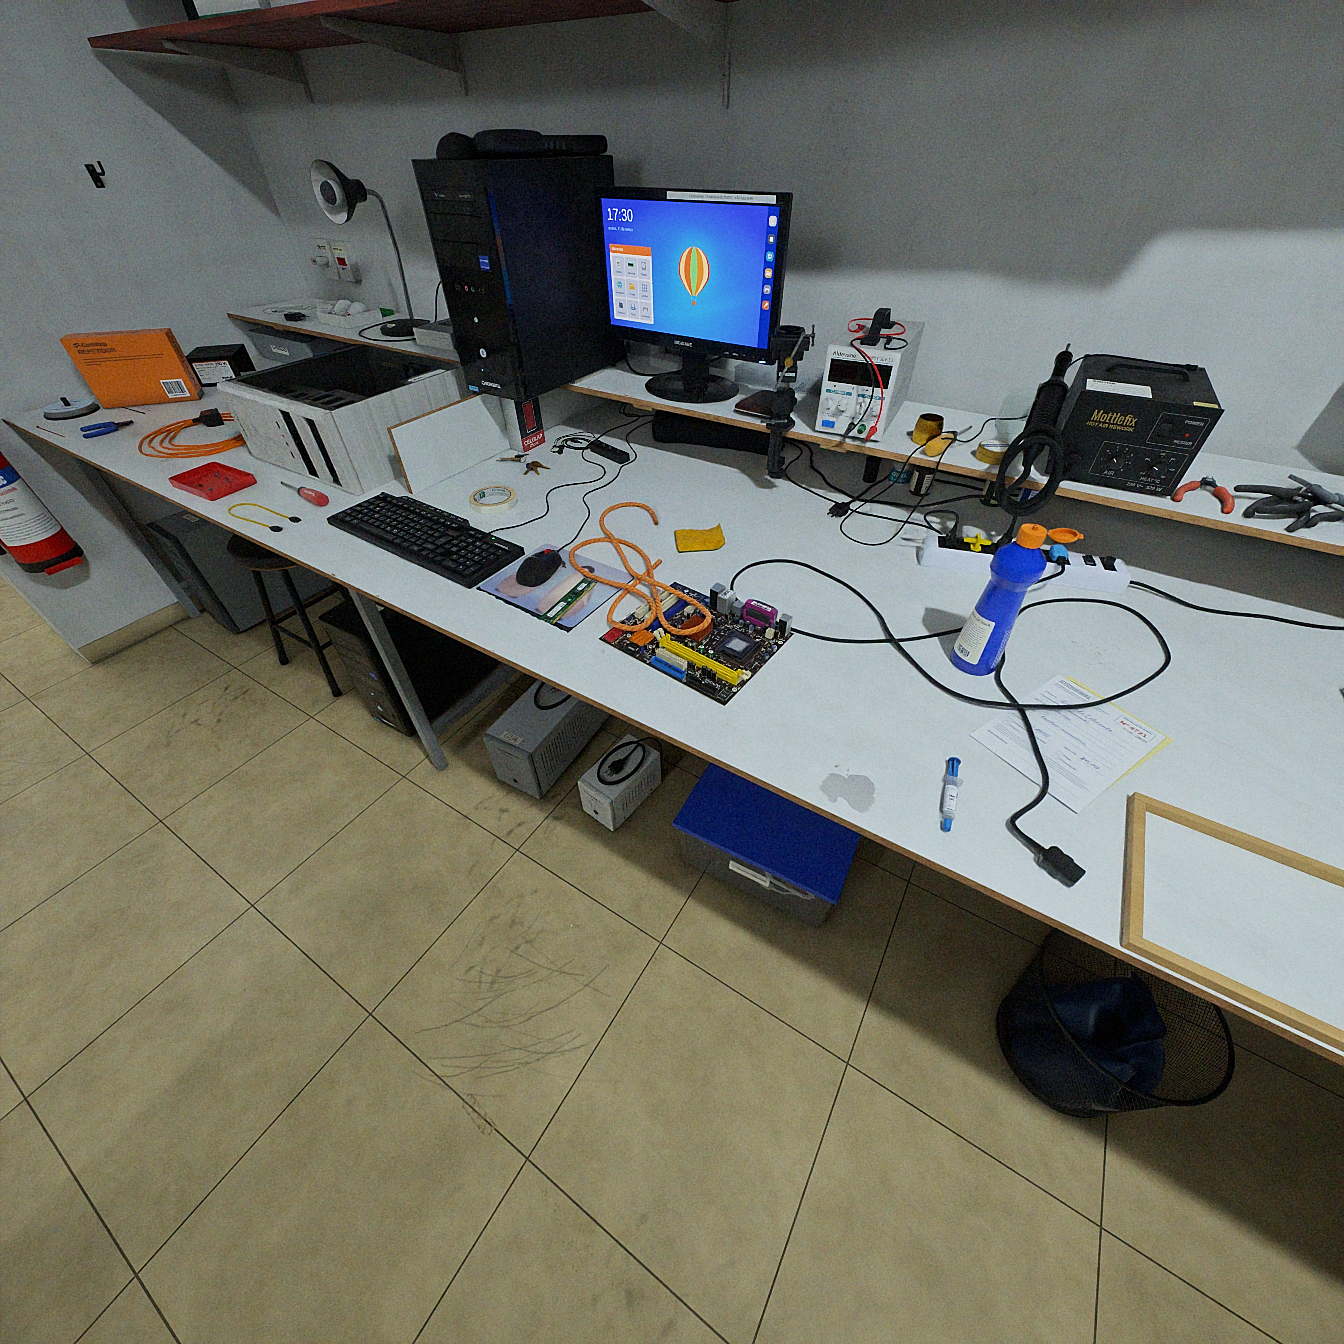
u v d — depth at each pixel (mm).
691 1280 934
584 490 1304
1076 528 1166
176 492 1308
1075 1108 1048
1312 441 1021
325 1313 910
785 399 1128
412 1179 1027
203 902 1401
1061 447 919
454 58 1398
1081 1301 915
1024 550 726
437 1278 937
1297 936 573
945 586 1019
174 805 1606
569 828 1546
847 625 940
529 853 1492
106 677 1991
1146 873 623
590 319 1358
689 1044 1177
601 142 1201
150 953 1314
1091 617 952
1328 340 944
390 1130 1077
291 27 1283
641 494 1288
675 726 781
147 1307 916
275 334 2122
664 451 1463
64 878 1449
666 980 1266
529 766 1503
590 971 1281
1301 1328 893
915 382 1298
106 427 1601
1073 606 974
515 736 1524
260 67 1580
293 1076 1140
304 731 1804
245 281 2033
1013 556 731
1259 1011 522
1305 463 1042
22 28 1467
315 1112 1098
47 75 1525
